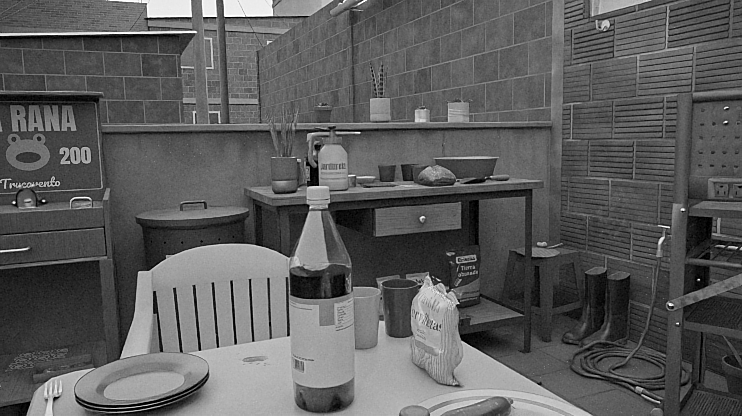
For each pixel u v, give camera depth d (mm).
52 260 1932
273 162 2368
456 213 2628
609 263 3142
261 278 1615
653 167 2842
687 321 1789
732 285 1673
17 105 2316
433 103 4795
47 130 2368
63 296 2494
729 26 2449
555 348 2949
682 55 2656
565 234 3442
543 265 3062
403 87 5275
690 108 1700
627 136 2973
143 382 876
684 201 1736
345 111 6656
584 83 3222
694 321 1837
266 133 2787
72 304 2512
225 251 1596
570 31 3294
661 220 2818
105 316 2012
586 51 3197
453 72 4480
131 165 2554
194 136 2652
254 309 1605
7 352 2428
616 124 3034
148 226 2260
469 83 4288
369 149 3021
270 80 9772
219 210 2408
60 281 2483
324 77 7245
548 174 3530
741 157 1639
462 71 4364
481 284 3406
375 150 3036
